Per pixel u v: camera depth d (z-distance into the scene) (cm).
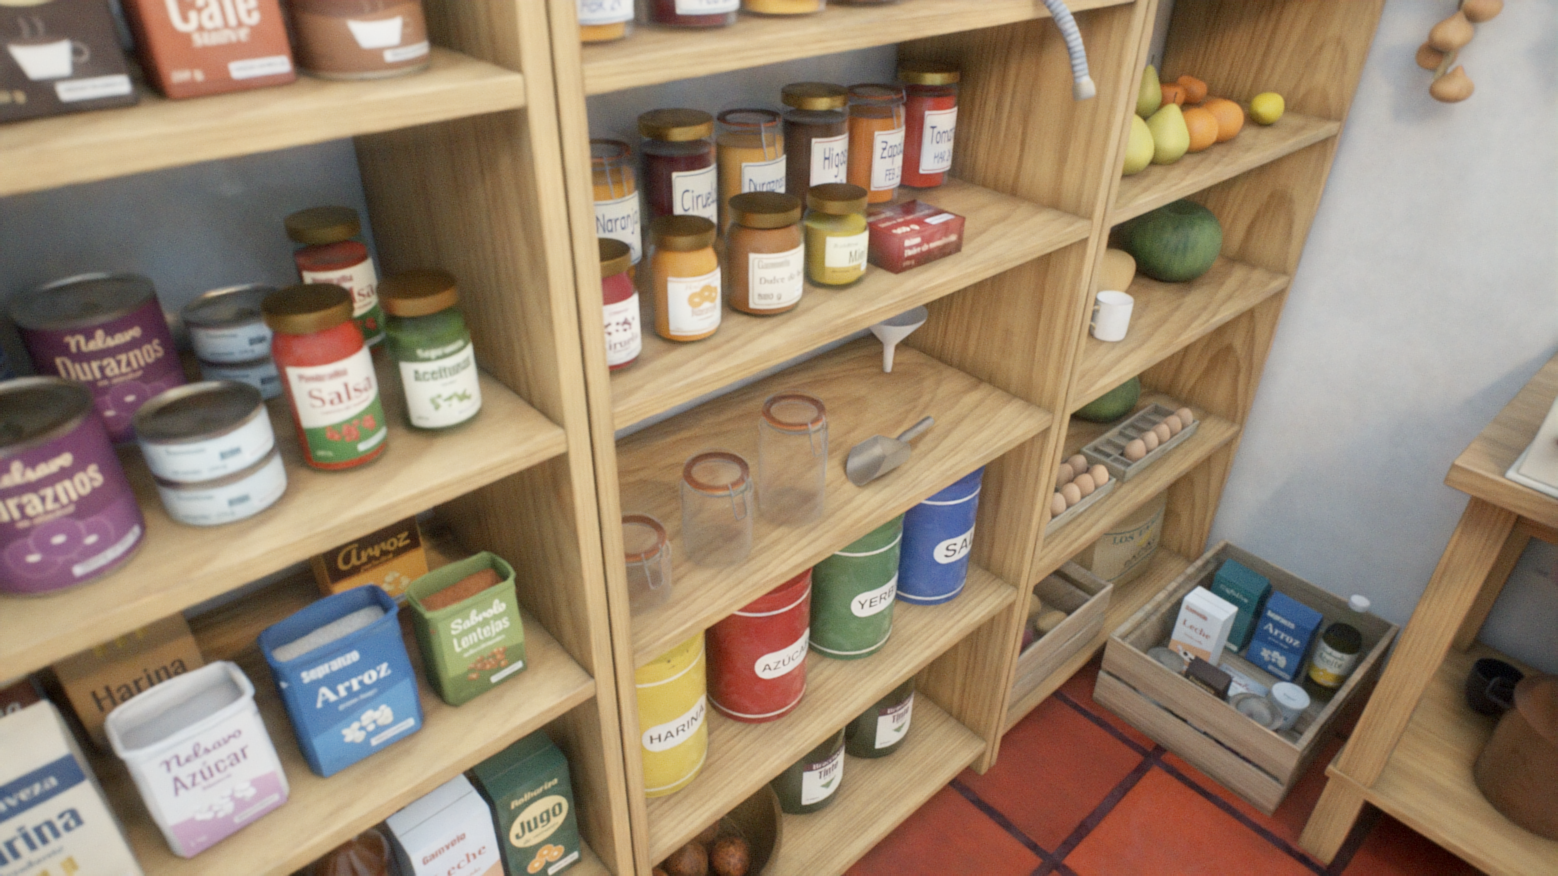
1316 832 180.0
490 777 111.0
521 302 82.7
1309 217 191.0
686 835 127.8
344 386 75.2
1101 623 214.0
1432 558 201.8
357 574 104.3
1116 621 220.8
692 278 95.2
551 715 99.6
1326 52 178.7
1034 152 136.1
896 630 160.1
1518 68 163.2
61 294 79.9
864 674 151.7
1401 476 200.6
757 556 119.4
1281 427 216.1
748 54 81.6
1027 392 152.3
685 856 161.9
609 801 113.0
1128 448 200.2
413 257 98.0
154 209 90.3
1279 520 224.3
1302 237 193.3
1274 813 190.1
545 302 79.3
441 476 78.9
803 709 145.5
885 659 154.5
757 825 169.2
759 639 133.7
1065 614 214.5
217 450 69.8
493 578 99.1
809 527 124.5
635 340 93.6
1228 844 184.1
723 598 112.9
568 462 87.2
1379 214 186.5
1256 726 183.4
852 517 126.5
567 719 113.8
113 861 78.7
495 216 80.6
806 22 88.7
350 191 101.6
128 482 70.2
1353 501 209.9
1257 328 206.6
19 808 71.6
